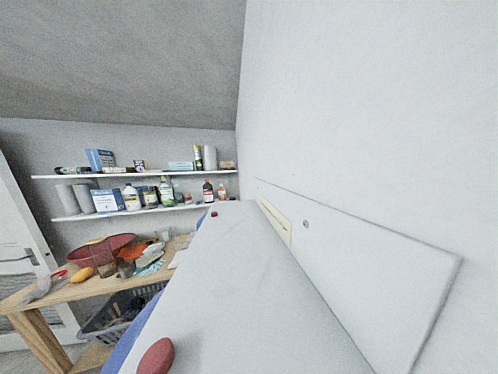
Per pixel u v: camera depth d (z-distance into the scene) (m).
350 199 0.066
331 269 0.078
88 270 0.744
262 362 0.059
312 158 0.095
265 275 0.107
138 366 0.054
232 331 0.070
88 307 1.175
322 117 0.081
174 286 0.099
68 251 1.041
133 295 1.153
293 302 0.085
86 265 0.800
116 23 0.304
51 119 0.846
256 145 0.294
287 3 0.111
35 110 0.718
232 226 0.201
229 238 0.166
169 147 1.082
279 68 0.139
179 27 0.317
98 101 0.644
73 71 0.447
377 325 0.053
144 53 0.386
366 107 0.055
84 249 0.905
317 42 0.080
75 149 0.922
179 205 1.045
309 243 0.100
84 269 0.737
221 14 0.292
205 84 0.535
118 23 0.305
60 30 0.316
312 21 0.083
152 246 0.999
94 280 0.741
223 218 0.234
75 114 0.782
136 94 0.593
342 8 0.062
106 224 1.075
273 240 0.159
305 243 0.106
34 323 0.675
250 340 0.066
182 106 0.717
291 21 0.107
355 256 0.061
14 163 0.853
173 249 1.020
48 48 0.361
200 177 1.203
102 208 0.881
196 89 0.567
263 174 0.250
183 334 0.070
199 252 0.140
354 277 0.062
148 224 1.165
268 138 0.199
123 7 0.275
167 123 0.974
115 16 0.290
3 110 0.707
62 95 0.585
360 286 0.059
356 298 0.062
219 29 0.324
